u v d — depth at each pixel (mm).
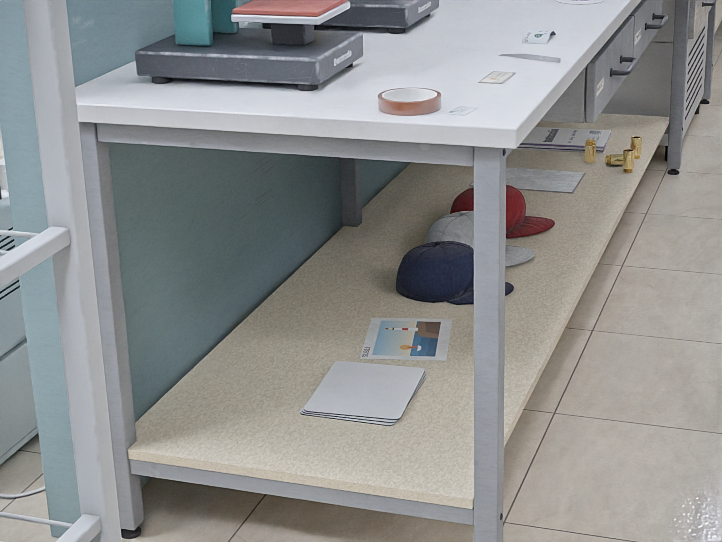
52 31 996
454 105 2065
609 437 2767
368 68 2321
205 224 2792
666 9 4361
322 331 2856
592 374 3044
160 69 2239
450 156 2015
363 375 2629
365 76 2265
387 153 2046
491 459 2161
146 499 2592
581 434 2783
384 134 1999
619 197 3633
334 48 2216
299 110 2065
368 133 2006
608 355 3136
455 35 2562
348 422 2467
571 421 2837
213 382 2641
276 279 3185
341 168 3430
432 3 2712
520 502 2541
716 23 5796
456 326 2860
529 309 2934
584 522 2469
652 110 4485
